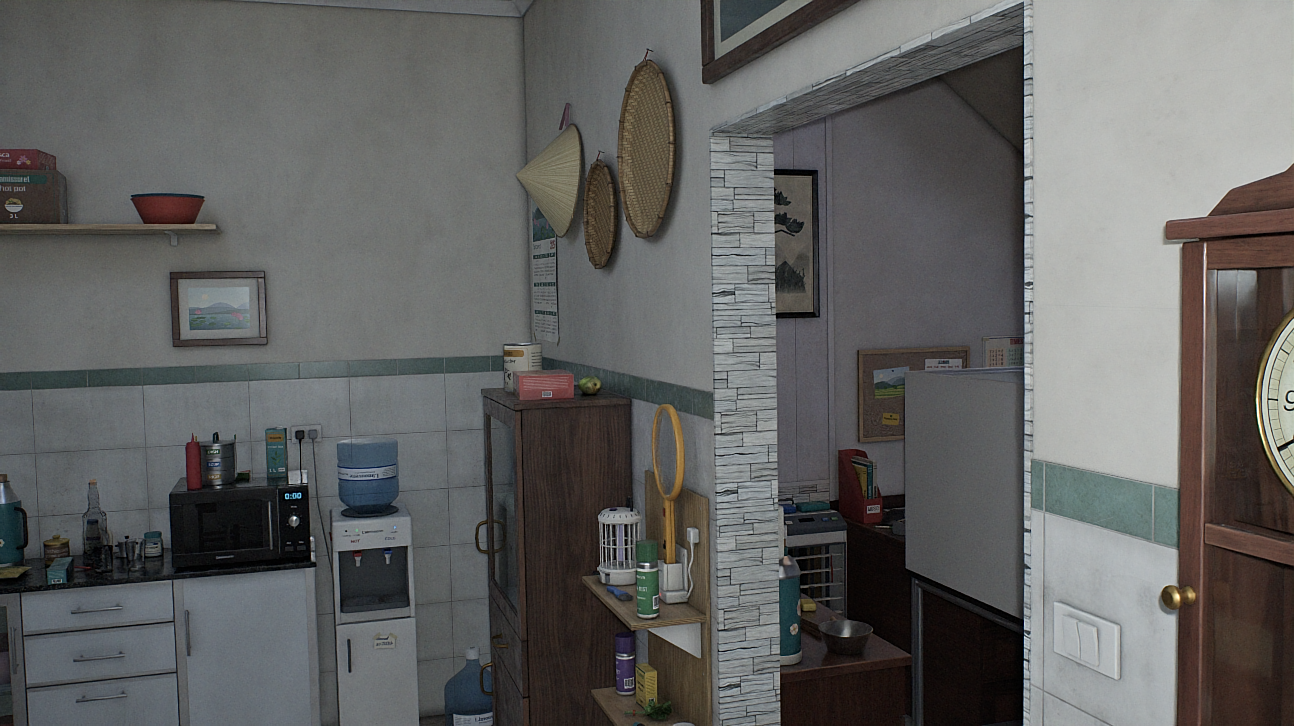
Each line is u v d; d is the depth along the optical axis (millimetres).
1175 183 1238
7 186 3898
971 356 5463
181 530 3953
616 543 3087
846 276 5228
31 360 4184
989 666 4126
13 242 4145
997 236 5475
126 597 3895
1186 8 1212
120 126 4239
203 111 4328
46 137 4162
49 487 4222
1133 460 1318
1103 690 1378
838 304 5222
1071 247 1411
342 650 4226
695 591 2802
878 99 5234
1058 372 1444
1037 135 1467
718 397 2648
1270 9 1107
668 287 2966
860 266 5248
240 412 4424
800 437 5185
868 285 5266
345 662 4232
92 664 3871
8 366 4161
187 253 4336
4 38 4101
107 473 4283
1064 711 1451
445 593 4715
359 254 4539
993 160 5446
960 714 4243
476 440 4724
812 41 2092
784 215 5097
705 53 2566
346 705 4241
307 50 4436
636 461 3303
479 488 4738
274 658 4061
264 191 4413
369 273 4555
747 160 2640
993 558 3342
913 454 3770
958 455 3505
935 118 5334
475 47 4642
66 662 3845
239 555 4019
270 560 4099
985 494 3370
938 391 3605
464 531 4727
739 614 2693
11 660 3790
